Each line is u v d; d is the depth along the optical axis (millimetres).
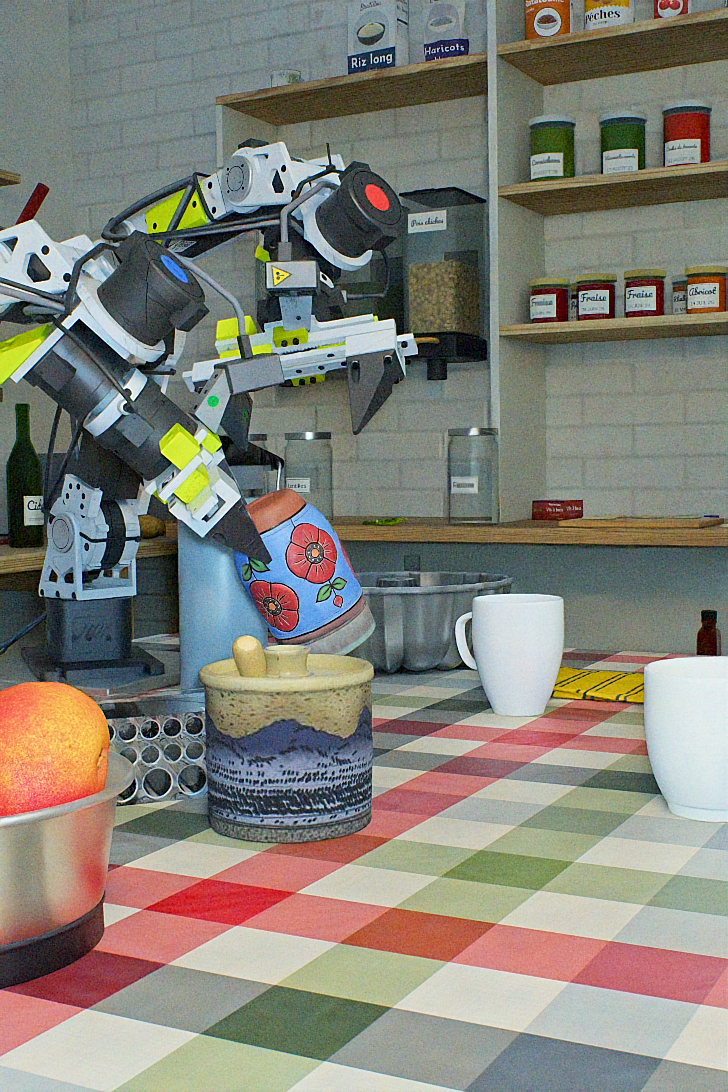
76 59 3564
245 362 1013
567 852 801
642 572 2927
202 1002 584
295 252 1202
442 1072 514
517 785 968
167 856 804
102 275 1000
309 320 1144
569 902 710
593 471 2976
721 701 839
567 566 3006
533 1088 499
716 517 2726
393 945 650
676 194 2761
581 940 653
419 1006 577
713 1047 532
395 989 596
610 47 2694
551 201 2819
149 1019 567
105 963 632
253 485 1211
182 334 1398
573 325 2696
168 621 3539
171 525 2963
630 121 2796
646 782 971
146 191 3486
